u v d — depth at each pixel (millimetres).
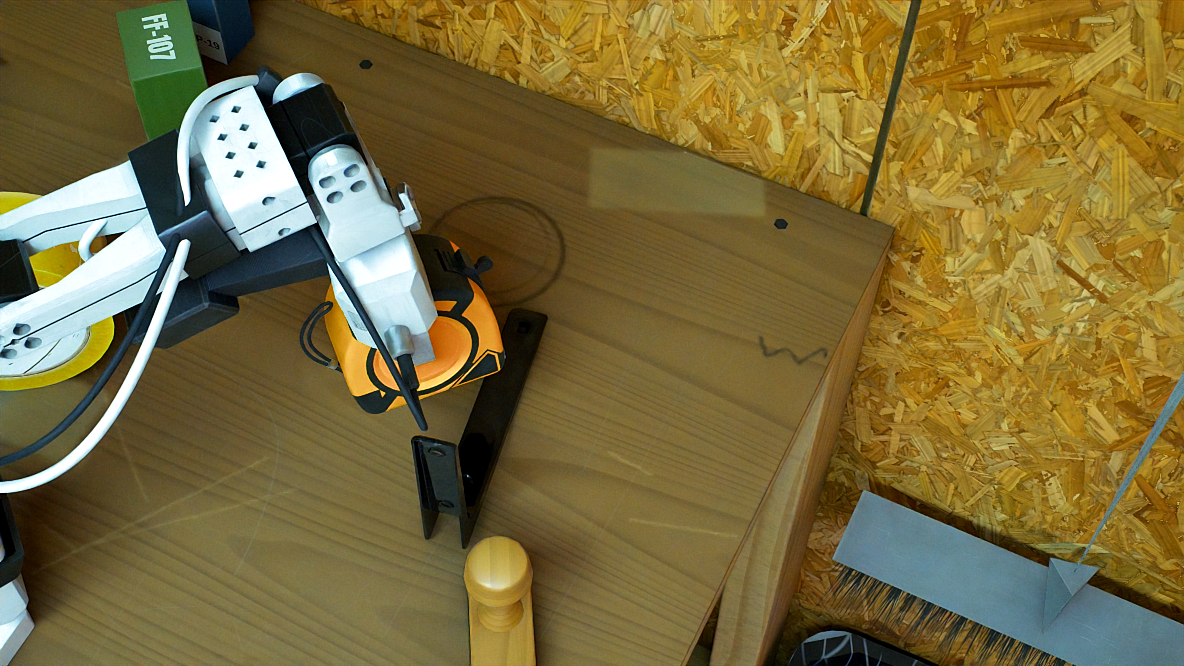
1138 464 878
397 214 643
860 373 1059
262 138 609
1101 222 858
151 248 603
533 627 764
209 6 956
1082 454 1017
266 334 881
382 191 640
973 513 1123
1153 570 1077
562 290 902
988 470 1076
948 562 1044
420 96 983
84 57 996
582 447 844
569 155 958
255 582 797
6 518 728
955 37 808
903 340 1012
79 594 792
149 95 897
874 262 917
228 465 834
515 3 938
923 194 904
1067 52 783
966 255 926
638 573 804
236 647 778
